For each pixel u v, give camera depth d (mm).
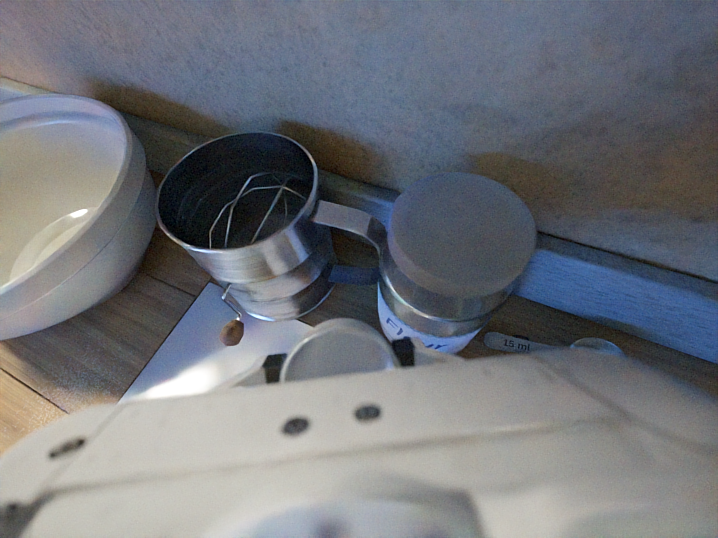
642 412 78
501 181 218
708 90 136
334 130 244
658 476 51
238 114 276
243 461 77
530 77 160
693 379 250
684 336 242
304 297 271
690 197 175
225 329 244
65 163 341
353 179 276
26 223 339
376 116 218
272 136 236
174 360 284
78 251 214
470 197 175
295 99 235
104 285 254
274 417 92
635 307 238
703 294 206
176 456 81
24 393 279
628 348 265
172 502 70
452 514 52
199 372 278
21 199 336
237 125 289
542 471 68
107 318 309
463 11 149
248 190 285
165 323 303
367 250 329
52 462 83
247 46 215
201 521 65
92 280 240
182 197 237
